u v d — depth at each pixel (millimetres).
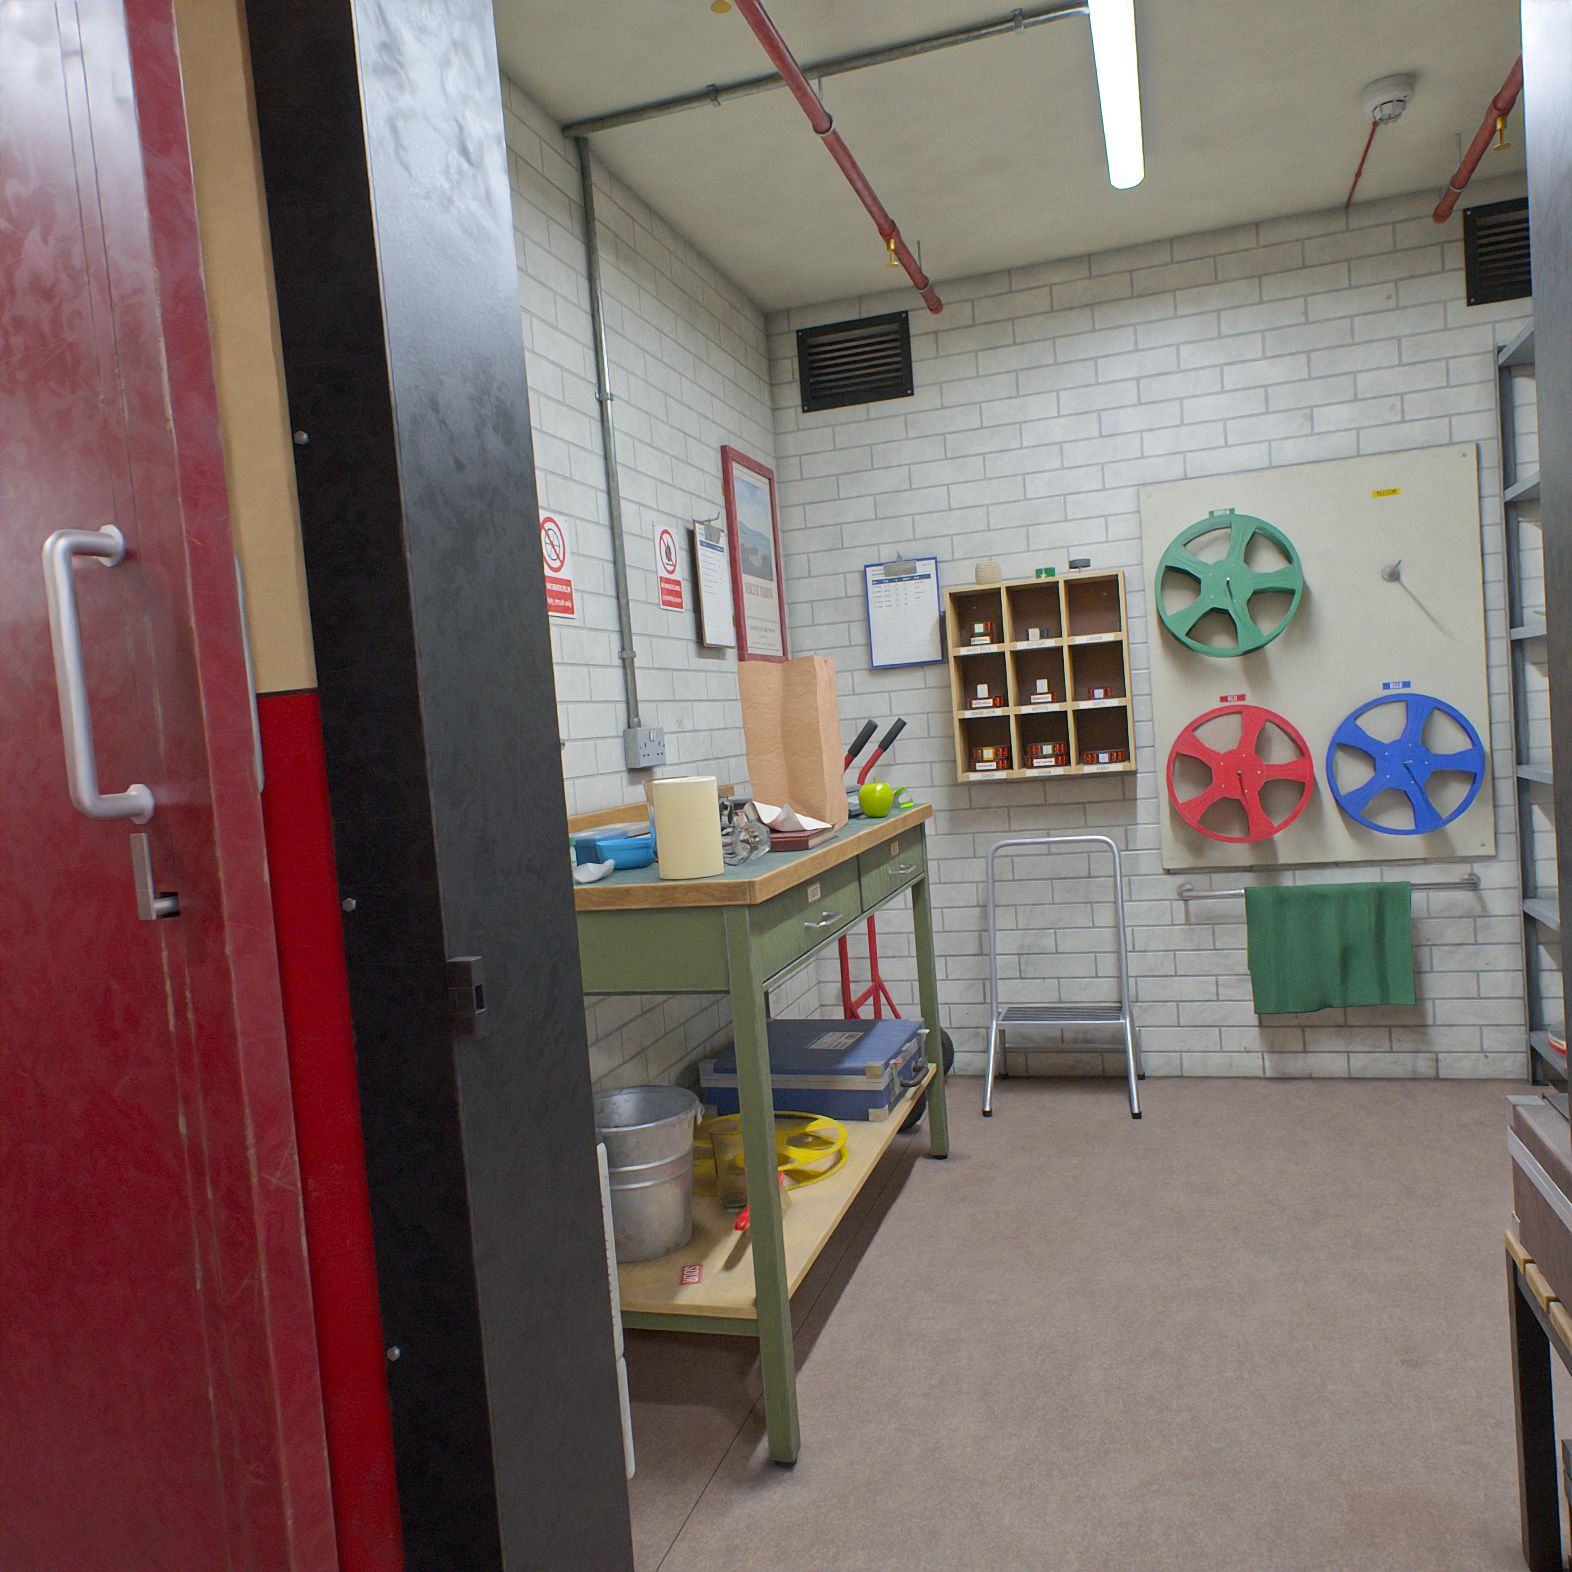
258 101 1122
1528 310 3330
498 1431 1173
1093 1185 2959
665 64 2426
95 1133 1057
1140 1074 3742
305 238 1120
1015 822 3823
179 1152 1011
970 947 3893
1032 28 2406
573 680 2528
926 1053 3197
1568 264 976
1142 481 3640
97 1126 1055
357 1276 1199
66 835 1040
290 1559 992
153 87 942
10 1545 1164
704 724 3211
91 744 953
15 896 1078
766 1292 1916
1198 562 3497
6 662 1055
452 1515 1180
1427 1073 3544
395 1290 1179
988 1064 3591
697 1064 3030
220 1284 1002
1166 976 3729
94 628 1002
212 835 961
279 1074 1000
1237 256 3522
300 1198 1013
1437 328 3394
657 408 3038
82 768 946
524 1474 1212
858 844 2450
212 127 1146
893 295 3806
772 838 2256
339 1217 1200
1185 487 3589
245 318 1152
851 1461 1938
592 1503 1338
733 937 1887
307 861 1179
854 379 3859
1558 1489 1747
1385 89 2727
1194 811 3533
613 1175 2104
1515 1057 3477
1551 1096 1551
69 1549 1123
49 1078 1079
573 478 2583
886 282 3728
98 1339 1079
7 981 1094
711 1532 1795
